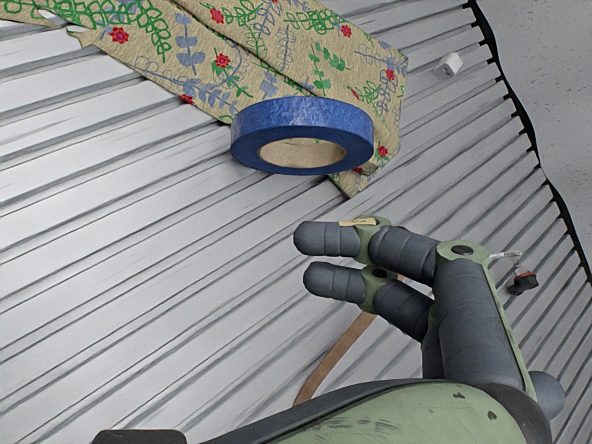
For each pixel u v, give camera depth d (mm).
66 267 325
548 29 603
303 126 308
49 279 325
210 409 365
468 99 615
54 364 308
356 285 153
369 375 450
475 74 633
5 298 306
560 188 695
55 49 341
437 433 57
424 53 578
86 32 353
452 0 633
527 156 671
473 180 590
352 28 512
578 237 714
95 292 329
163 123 378
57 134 332
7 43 323
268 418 63
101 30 359
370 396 62
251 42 421
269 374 393
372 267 160
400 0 577
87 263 340
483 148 614
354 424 57
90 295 327
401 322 141
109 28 363
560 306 656
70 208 329
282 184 431
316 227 156
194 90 395
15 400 302
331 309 452
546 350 620
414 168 533
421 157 543
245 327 388
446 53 604
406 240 140
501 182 624
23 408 294
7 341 295
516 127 668
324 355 432
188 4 394
